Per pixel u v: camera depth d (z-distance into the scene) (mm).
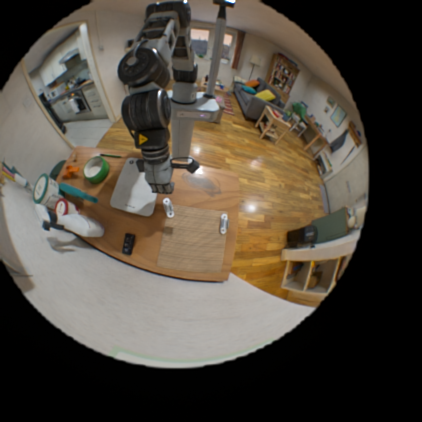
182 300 158
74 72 1216
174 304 139
